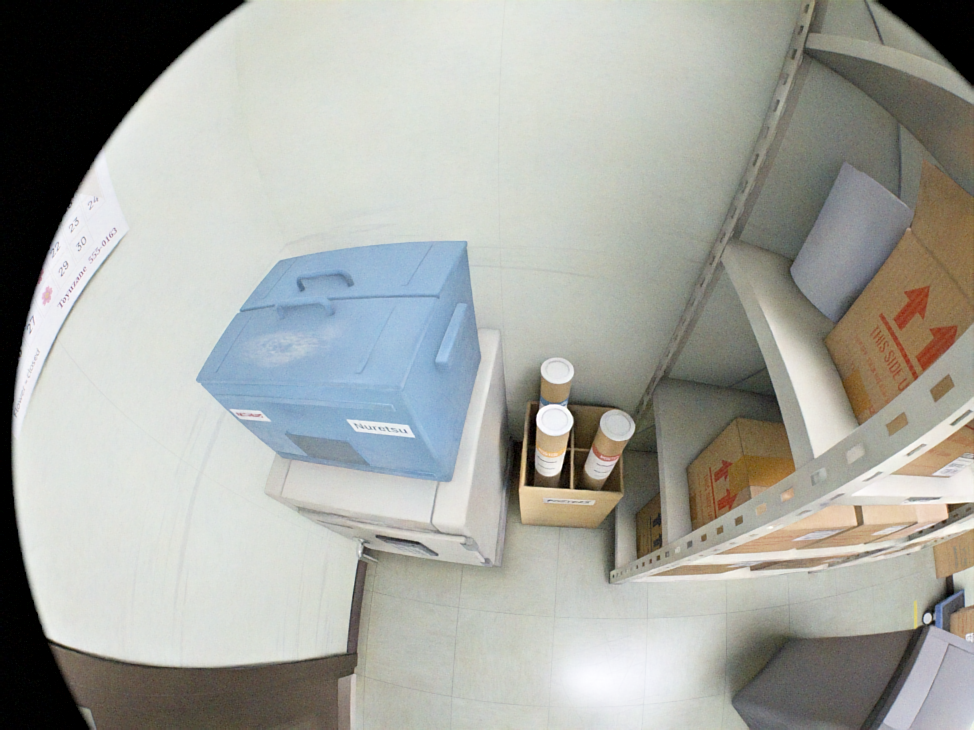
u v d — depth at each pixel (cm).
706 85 23.6
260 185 31.1
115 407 15.2
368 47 16.0
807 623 100.5
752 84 21.2
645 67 22.9
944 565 104.8
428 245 40.1
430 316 34.2
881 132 17.6
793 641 91.9
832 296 35.7
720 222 44.2
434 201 43.6
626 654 95.0
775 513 31.7
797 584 107.8
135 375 18.4
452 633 93.4
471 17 15.4
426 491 51.7
